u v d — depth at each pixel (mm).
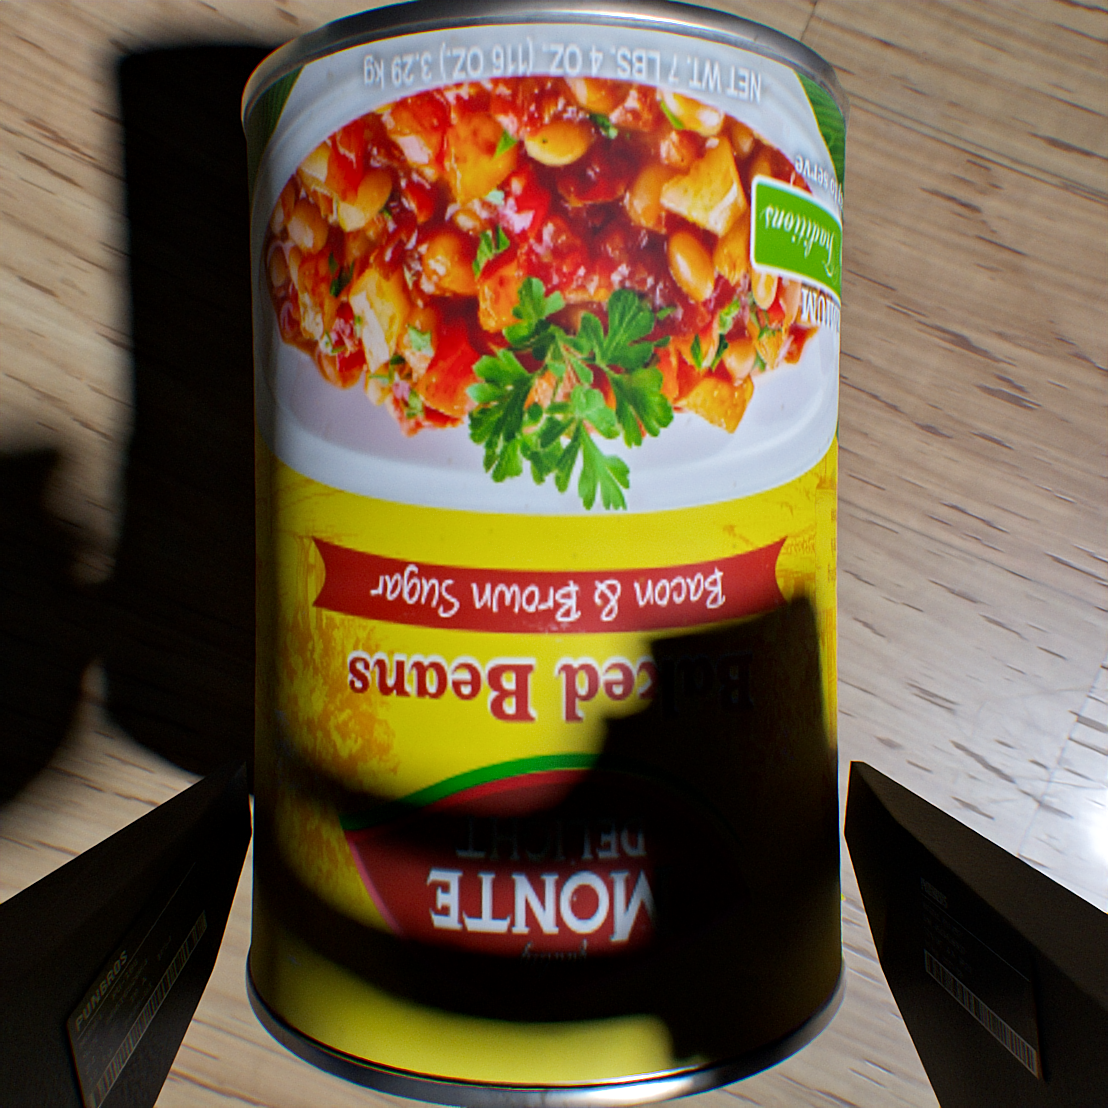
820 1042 173
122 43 170
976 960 94
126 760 172
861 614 172
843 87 171
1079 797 173
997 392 172
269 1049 173
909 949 106
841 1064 173
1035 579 172
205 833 108
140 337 171
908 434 172
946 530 172
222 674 172
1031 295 171
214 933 112
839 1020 173
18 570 171
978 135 171
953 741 172
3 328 171
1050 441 172
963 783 172
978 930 93
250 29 170
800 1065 173
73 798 172
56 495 171
